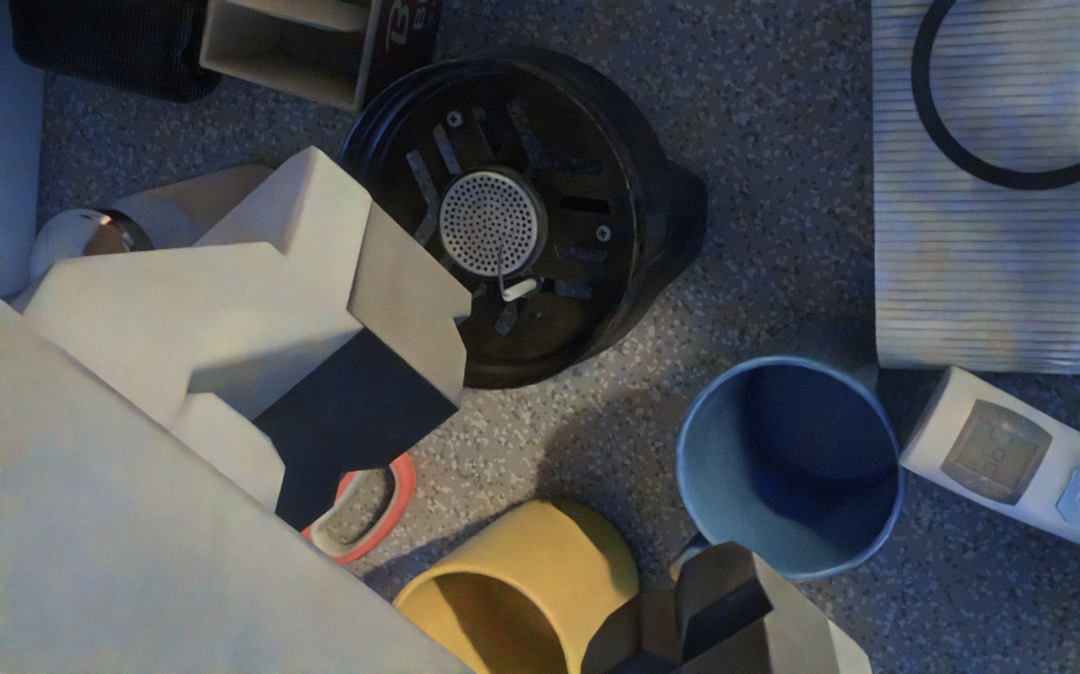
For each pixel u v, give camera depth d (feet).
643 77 1.974
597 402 2.104
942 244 1.581
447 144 2.100
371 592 0.183
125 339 0.213
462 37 2.056
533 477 2.168
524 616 2.213
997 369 1.614
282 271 0.269
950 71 1.539
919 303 1.604
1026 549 1.926
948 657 1.997
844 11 1.860
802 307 1.964
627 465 2.108
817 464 1.992
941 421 1.525
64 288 0.210
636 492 2.113
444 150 2.104
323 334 0.265
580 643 1.878
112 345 0.210
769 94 1.917
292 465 0.301
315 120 2.170
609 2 1.968
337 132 2.161
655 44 1.958
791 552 1.787
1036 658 1.953
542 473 2.161
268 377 0.264
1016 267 1.558
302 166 0.311
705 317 2.016
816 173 1.918
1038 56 1.504
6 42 2.228
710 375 2.032
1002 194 1.547
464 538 2.234
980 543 1.946
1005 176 1.537
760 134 1.933
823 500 1.942
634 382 2.076
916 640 2.008
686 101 1.960
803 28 1.883
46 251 1.859
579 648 1.873
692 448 1.784
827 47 1.877
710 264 1.997
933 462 1.531
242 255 0.260
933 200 1.577
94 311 0.212
